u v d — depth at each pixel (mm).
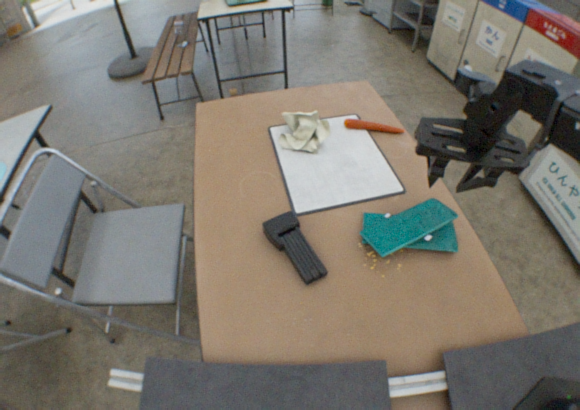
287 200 649
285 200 649
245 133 797
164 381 384
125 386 378
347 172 696
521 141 318
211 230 602
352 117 833
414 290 513
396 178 683
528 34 1396
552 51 1271
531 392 340
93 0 6035
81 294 756
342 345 457
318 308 499
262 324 481
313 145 719
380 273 537
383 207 633
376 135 787
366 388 381
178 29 1816
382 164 712
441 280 522
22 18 4874
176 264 836
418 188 667
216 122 834
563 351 378
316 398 375
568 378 347
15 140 856
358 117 834
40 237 628
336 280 531
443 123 329
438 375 390
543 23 1259
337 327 477
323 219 616
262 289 522
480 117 265
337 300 507
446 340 451
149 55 2653
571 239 1206
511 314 468
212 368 401
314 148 715
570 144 175
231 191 667
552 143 191
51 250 646
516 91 215
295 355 448
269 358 445
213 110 874
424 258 553
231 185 679
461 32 1985
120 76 2521
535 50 1388
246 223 612
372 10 3451
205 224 612
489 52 1774
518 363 379
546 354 380
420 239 559
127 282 789
